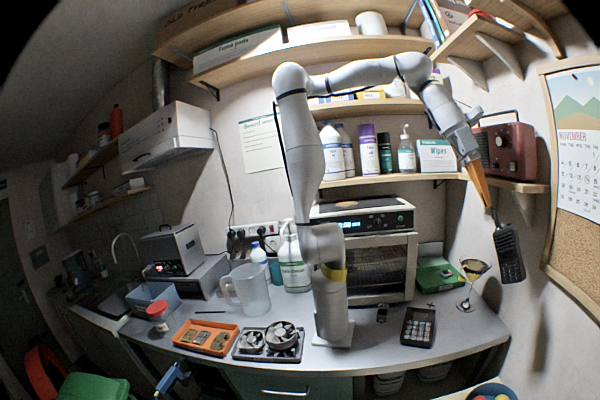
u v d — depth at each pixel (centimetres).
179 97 83.7
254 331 61.7
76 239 131.9
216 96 83.0
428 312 55.7
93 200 95.0
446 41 31.6
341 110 68.7
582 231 16.1
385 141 74.3
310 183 45.0
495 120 40.9
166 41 48.2
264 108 83.7
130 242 117.2
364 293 72.2
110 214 112.6
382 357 48.0
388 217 60.0
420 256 95.0
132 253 120.2
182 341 59.4
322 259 47.8
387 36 51.2
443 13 26.4
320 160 45.0
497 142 33.5
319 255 47.1
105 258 129.0
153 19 43.7
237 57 60.7
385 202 67.0
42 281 89.2
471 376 51.8
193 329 65.2
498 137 32.6
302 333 61.9
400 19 54.6
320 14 55.2
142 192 101.2
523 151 27.1
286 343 51.8
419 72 32.6
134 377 78.1
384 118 79.8
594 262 12.2
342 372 47.0
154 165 87.1
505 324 44.1
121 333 60.5
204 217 104.4
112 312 90.1
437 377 64.8
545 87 16.1
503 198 46.1
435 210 89.8
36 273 81.5
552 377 17.2
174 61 64.5
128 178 102.2
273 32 56.2
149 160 73.5
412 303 66.3
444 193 86.6
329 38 54.4
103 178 104.7
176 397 80.4
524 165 28.0
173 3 39.9
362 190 91.4
